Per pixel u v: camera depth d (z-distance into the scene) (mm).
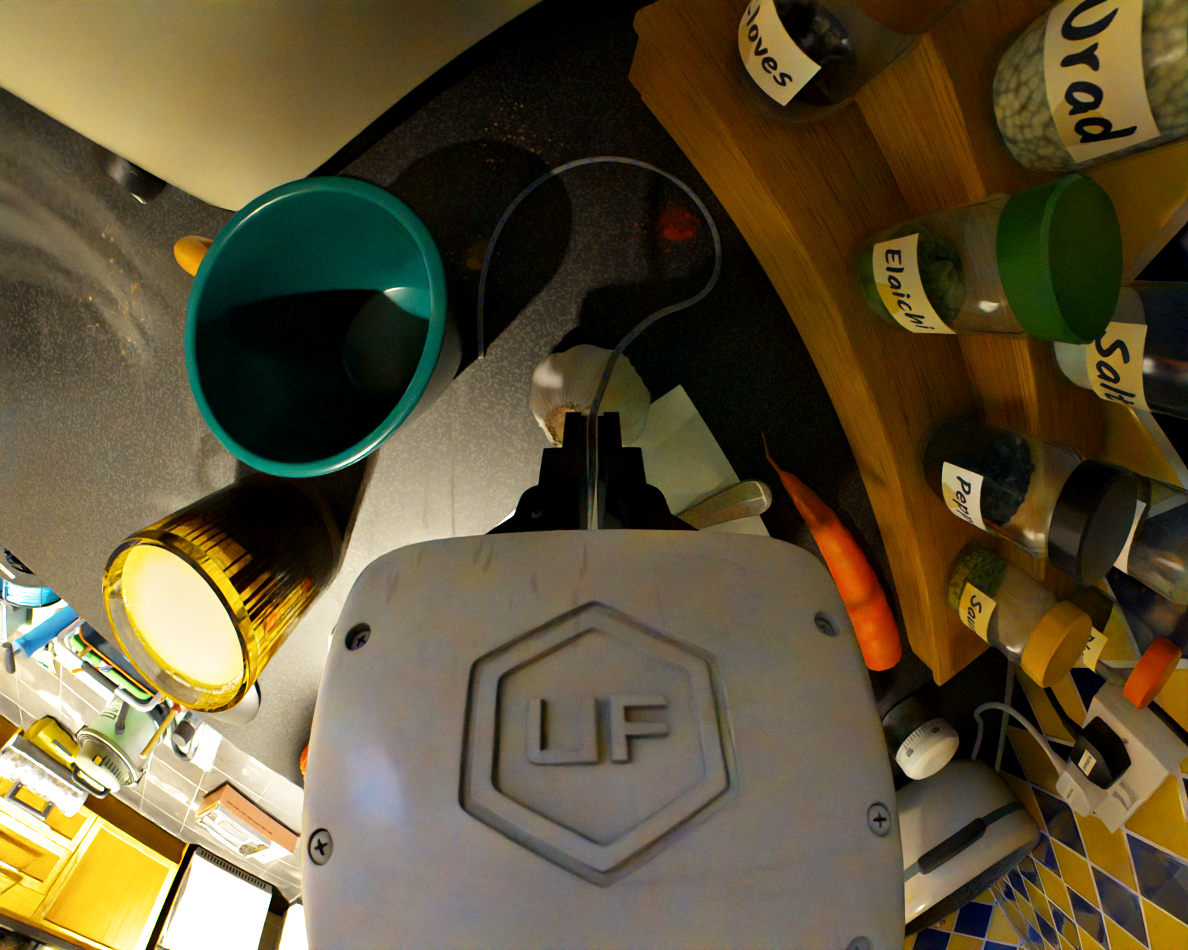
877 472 200
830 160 86
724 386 182
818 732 61
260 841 1510
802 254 114
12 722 835
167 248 71
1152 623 155
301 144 57
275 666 219
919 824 384
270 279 71
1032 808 454
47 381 73
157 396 108
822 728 61
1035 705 355
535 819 50
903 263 88
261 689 226
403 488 182
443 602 66
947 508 170
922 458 173
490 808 51
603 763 56
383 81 53
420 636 63
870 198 96
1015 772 472
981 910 847
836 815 55
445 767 53
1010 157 52
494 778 53
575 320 153
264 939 2025
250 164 52
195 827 1542
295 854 1783
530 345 156
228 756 1314
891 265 93
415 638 63
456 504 193
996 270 87
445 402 163
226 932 1479
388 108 64
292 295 85
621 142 101
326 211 58
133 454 118
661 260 141
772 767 57
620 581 71
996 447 129
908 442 167
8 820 677
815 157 86
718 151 94
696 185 118
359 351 134
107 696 979
